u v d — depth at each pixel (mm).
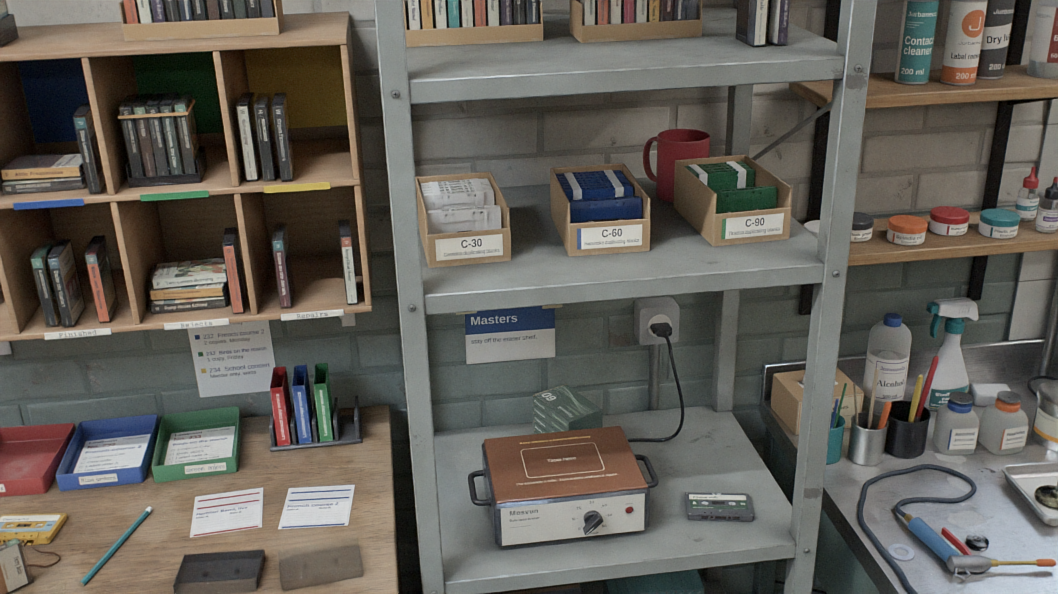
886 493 1662
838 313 1382
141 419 1751
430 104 1646
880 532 1570
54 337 1456
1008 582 1459
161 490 1596
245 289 1578
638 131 1713
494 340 1827
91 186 1390
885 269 1887
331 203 1677
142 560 1440
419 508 1411
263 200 1659
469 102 1656
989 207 1848
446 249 1365
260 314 1492
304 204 1671
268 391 1807
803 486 1492
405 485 1924
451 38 1372
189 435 1737
